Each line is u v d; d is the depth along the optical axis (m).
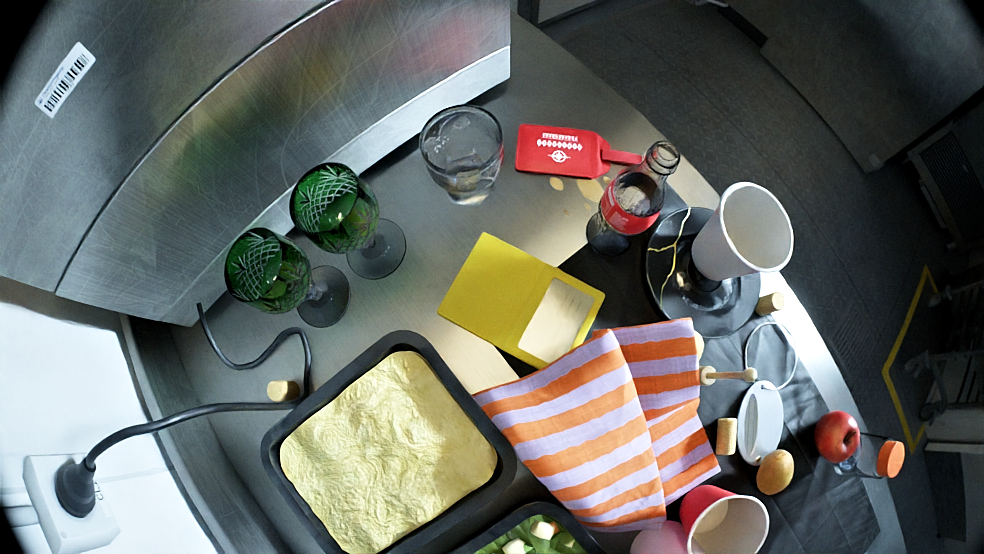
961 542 0.720
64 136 0.109
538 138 0.430
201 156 0.233
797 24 1.215
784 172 1.419
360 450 0.337
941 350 1.224
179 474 0.281
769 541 0.336
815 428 0.352
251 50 0.195
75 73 0.089
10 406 0.103
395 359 0.348
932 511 1.010
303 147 0.317
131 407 0.284
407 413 0.344
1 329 0.116
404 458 0.333
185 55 0.156
